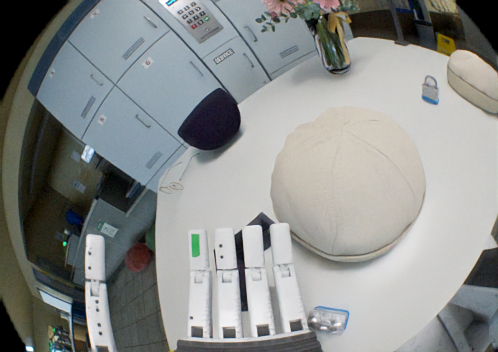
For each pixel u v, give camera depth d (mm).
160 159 917
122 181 1793
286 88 491
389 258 159
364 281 163
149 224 1830
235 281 105
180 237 384
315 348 58
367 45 425
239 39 621
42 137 1009
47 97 248
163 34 454
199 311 88
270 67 789
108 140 679
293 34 665
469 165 119
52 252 1595
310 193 139
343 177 123
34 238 1179
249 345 63
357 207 122
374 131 123
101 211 1400
